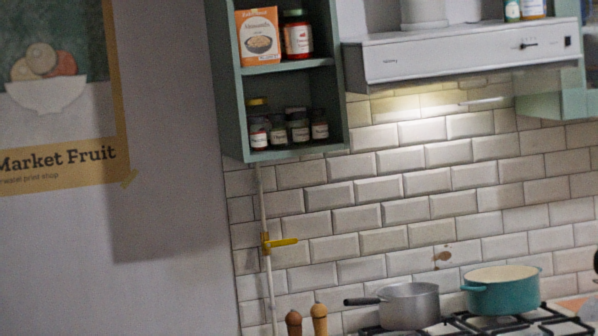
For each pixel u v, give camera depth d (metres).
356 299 3.753
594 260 3.270
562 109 3.821
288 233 3.977
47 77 3.769
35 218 3.796
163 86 3.854
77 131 3.803
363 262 4.043
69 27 3.771
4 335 3.803
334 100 3.722
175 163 3.883
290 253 3.984
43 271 3.815
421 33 3.633
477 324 4.007
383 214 4.048
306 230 3.990
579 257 4.223
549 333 3.701
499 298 3.887
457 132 4.083
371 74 3.514
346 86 3.681
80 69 3.789
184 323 3.932
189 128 3.884
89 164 3.819
